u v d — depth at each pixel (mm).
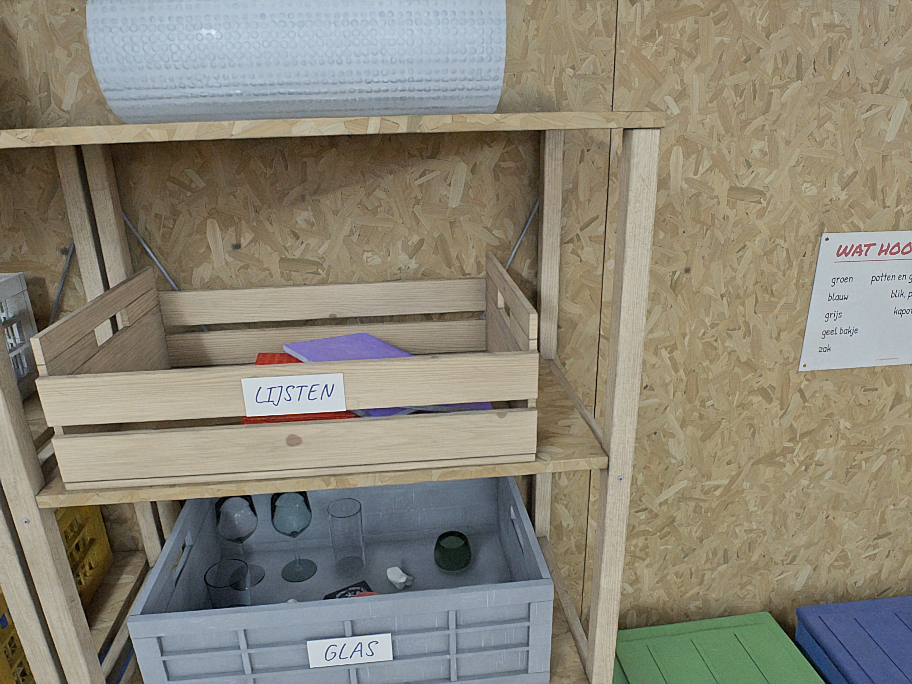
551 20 1056
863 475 1457
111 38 727
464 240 1170
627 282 748
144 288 1035
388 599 884
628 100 1114
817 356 1331
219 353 1138
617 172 1156
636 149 696
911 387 1387
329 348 1009
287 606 874
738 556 1500
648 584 1500
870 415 1401
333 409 772
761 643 1328
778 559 1517
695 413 1350
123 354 943
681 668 1275
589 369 1287
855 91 1148
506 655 954
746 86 1126
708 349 1300
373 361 758
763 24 1092
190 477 787
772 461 1415
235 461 785
